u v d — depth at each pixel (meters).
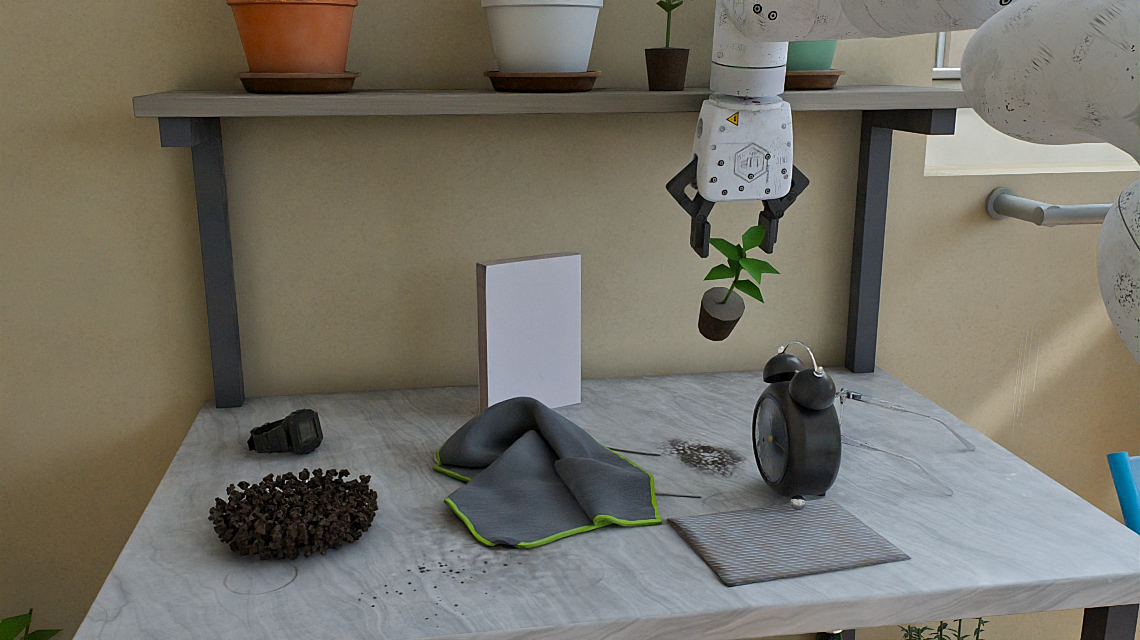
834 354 1.425
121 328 1.257
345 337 1.305
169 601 0.817
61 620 1.336
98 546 1.320
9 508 1.289
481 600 0.816
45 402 1.264
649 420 1.214
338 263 1.281
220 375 1.249
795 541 0.908
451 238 1.296
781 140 1.058
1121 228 0.484
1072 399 1.507
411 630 0.774
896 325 1.430
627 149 1.305
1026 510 0.976
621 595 0.823
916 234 1.401
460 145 1.269
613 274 1.344
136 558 0.887
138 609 0.806
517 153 1.283
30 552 1.307
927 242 1.406
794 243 1.375
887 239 1.396
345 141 1.245
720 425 1.198
